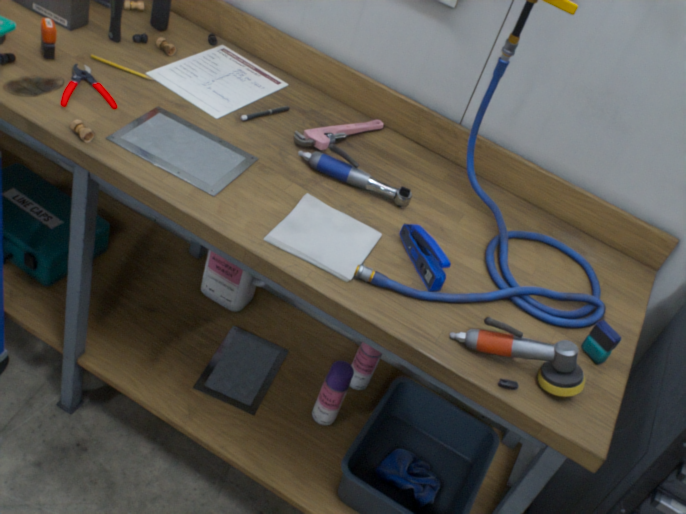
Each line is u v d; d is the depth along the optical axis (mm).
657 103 1600
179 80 1771
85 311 1880
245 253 1420
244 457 1897
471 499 1841
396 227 1594
